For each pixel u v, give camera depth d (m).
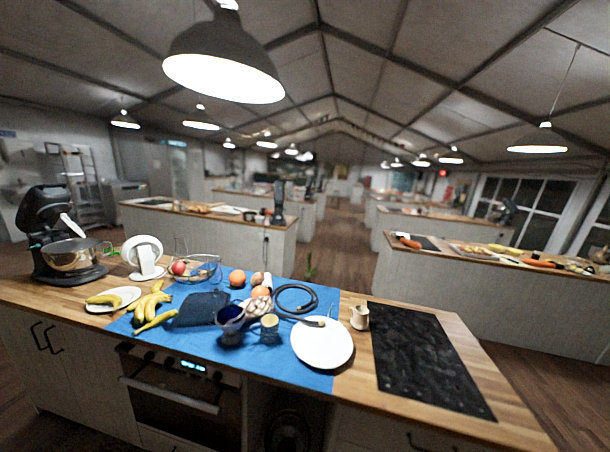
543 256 2.288
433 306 2.242
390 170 11.754
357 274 3.365
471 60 2.473
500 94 2.802
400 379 0.749
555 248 3.497
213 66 0.784
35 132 3.430
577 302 1.934
